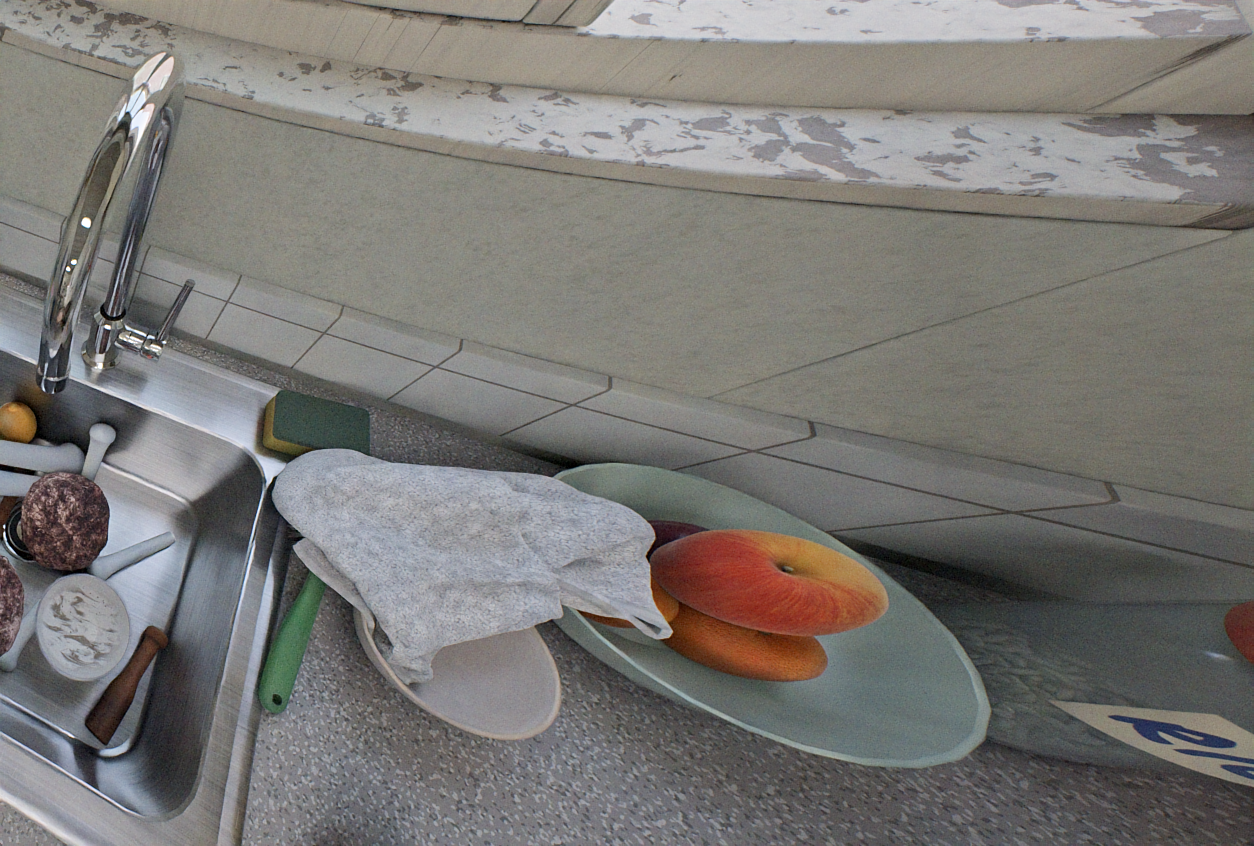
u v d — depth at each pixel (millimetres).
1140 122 377
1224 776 427
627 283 437
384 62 436
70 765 455
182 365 614
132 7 473
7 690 599
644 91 409
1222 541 460
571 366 505
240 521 565
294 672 447
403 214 447
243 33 455
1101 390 421
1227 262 365
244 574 500
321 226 480
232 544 558
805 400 471
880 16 385
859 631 469
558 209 411
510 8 397
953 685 439
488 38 409
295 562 509
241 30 454
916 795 458
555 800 436
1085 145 371
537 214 417
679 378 484
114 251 582
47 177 561
